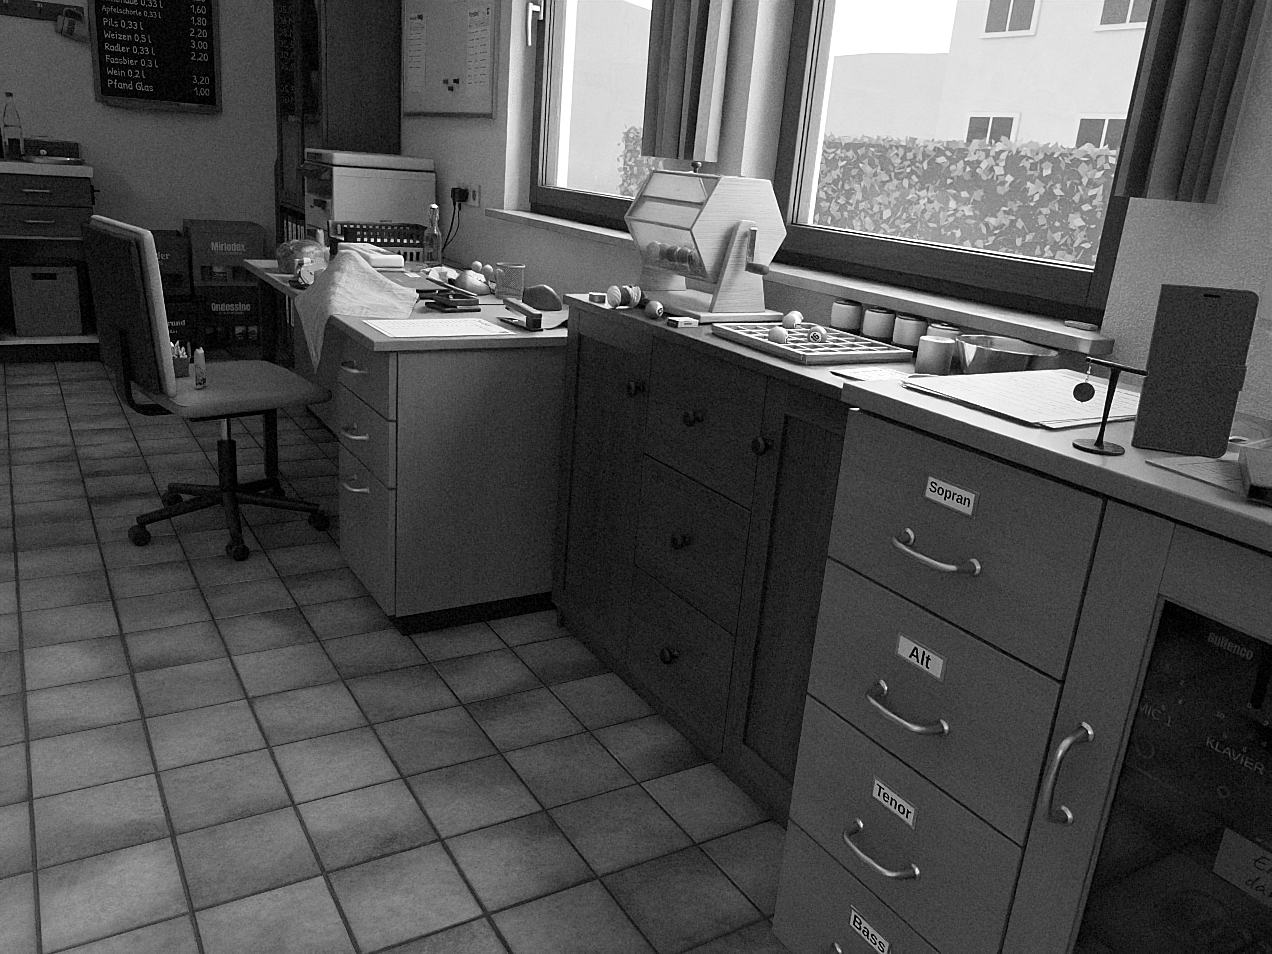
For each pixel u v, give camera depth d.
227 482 2.999
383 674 2.301
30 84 4.932
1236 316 0.995
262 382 2.930
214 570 2.760
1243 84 1.357
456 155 3.860
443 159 3.976
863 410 1.271
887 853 1.290
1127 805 1.038
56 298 4.820
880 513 1.245
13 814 1.749
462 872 1.702
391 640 2.459
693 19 2.307
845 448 1.287
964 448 1.130
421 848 1.749
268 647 2.378
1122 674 0.984
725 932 1.617
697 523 1.974
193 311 4.987
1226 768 0.946
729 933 1.617
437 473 2.387
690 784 1.990
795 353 1.744
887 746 1.272
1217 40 1.346
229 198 5.540
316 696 2.190
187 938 1.516
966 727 1.159
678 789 1.971
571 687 2.312
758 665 1.860
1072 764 1.042
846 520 1.298
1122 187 1.472
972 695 1.147
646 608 2.171
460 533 2.468
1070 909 1.061
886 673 1.262
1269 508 0.883
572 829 1.830
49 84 4.971
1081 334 1.632
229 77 5.364
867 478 1.259
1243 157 1.427
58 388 4.413
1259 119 1.405
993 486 1.095
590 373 2.304
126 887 1.606
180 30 5.173
